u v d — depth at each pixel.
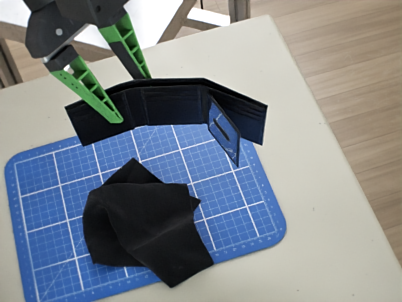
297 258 0.712
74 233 0.749
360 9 1.774
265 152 0.793
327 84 1.635
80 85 0.589
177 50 0.897
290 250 0.718
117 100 0.640
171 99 0.652
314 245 0.719
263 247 0.720
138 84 0.637
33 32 0.568
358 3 1.787
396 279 0.688
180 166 0.789
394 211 1.421
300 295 0.688
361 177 1.477
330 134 0.800
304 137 0.800
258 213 0.744
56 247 0.740
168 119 0.692
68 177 0.793
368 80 1.632
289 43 1.722
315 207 0.745
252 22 0.916
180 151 0.801
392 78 1.630
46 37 0.562
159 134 0.818
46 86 0.881
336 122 1.568
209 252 0.722
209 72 0.871
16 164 0.810
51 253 0.736
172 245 0.705
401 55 1.670
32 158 0.813
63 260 0.730
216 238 0.731
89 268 0.722
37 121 0.848
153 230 0.736
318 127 0.807
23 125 0.846
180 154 0.798
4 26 1.165
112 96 0.630
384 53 1.678
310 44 1.714
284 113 0.823
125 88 0.637
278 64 0.869
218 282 0.704
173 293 0.701
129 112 0.668
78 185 0.785
